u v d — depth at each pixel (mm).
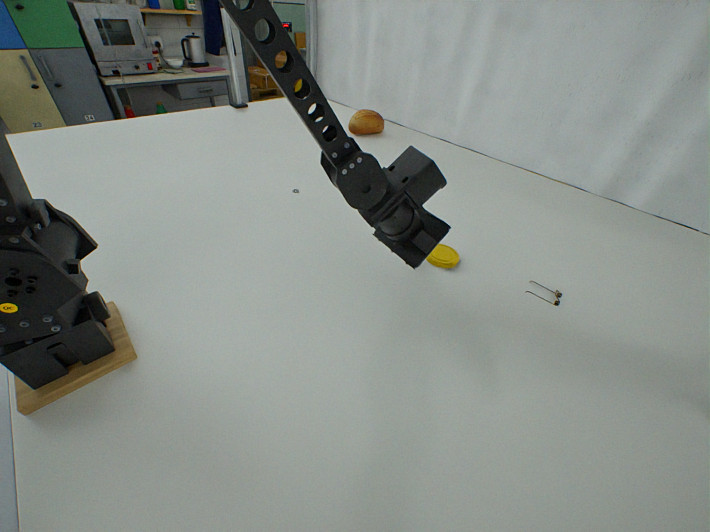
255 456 331
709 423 387
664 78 700
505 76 938
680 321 519
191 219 668
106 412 357
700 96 674
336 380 403
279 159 943
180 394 377
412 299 523
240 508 297
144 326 450
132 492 302
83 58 2026
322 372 411
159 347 425
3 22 1738
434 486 320
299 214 709
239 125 1168
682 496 325
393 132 1209
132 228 631
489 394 400
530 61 874
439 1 990
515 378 420
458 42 996
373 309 501
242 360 417
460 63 1020
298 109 308
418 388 401
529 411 386
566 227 732
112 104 2594
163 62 2688
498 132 1013
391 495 312
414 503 308
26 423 343
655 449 360
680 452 359
